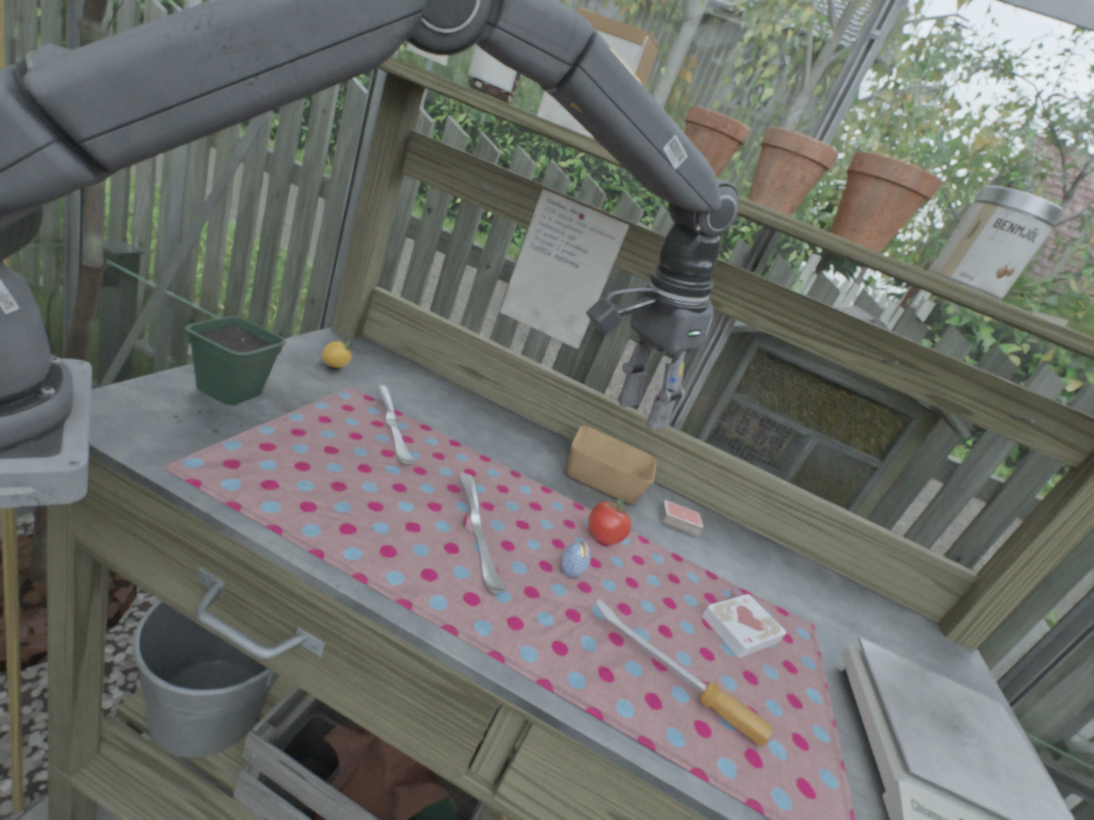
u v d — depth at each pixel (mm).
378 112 882
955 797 531
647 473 907
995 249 638
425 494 704
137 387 687
